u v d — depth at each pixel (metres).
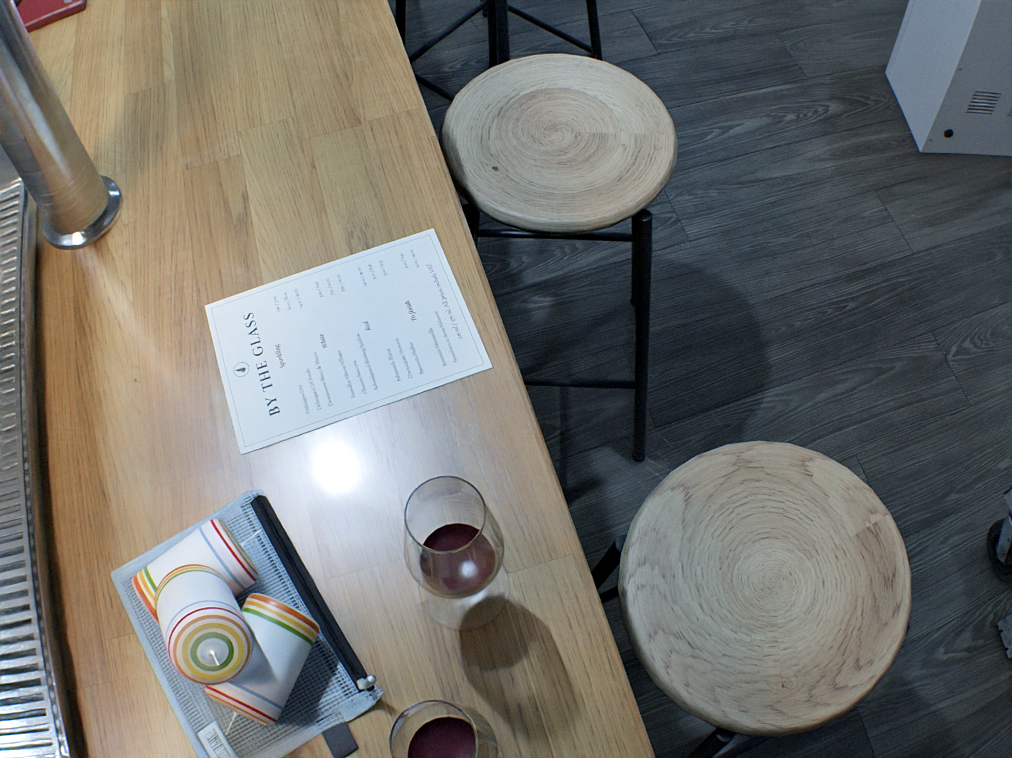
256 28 0.937
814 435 1.714
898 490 1.650
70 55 0.941
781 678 0.851
